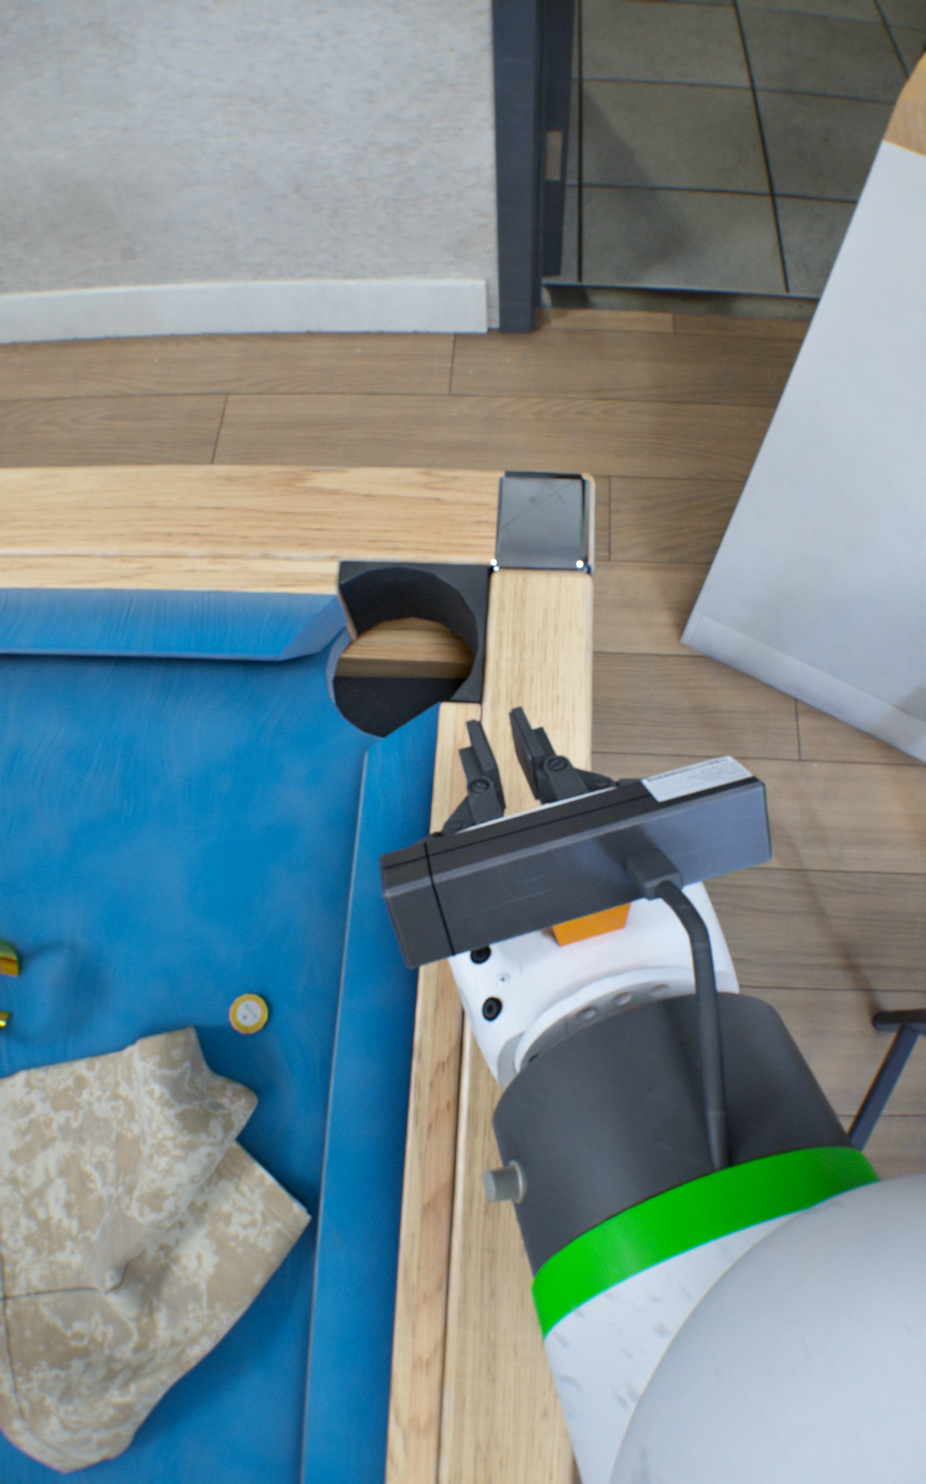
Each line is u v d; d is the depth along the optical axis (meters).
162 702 0.555
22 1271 0.437
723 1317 0.076
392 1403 0.385
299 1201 0.455
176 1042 0.446
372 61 1.144
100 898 0.513
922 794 1.326
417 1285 0.403
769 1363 0.067
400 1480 0.372
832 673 1.264
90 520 0.555
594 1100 0.216
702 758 1.353
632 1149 0.203
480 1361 0.391
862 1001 1.224
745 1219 0.183
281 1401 0.420
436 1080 0.436
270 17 1.075
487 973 0.278
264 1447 0.411
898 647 1.123
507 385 1.609
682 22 2.040
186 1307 0.424
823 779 1.338
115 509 0.557
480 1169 0.421
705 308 1.664
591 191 1.795
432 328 1.650
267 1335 0.431
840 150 1.847
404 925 0.248
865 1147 1.157
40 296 1.572
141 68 1.142
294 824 0.526
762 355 1.626
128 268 1.525
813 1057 1.200
